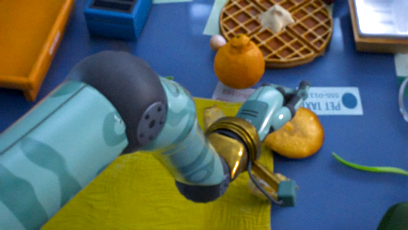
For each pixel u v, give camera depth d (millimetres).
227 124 625
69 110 347
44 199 324
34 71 780
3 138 331
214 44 852
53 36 824
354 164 742
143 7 885
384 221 648
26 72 798
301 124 769
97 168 356
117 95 362
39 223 328
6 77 773
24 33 846
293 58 839
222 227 693
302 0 924
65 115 345
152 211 707
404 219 638
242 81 790
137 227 693
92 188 726
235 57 777
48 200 327
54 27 832
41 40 836
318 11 905
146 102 371
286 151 745
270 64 843
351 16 866
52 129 337
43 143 330
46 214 330
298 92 703
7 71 799
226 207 709
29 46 829
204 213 703
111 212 706
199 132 484
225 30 883
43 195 323
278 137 755
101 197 718
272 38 866
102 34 884
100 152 353
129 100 364
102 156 355
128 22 851
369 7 894
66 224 695
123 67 372
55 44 832
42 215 327
